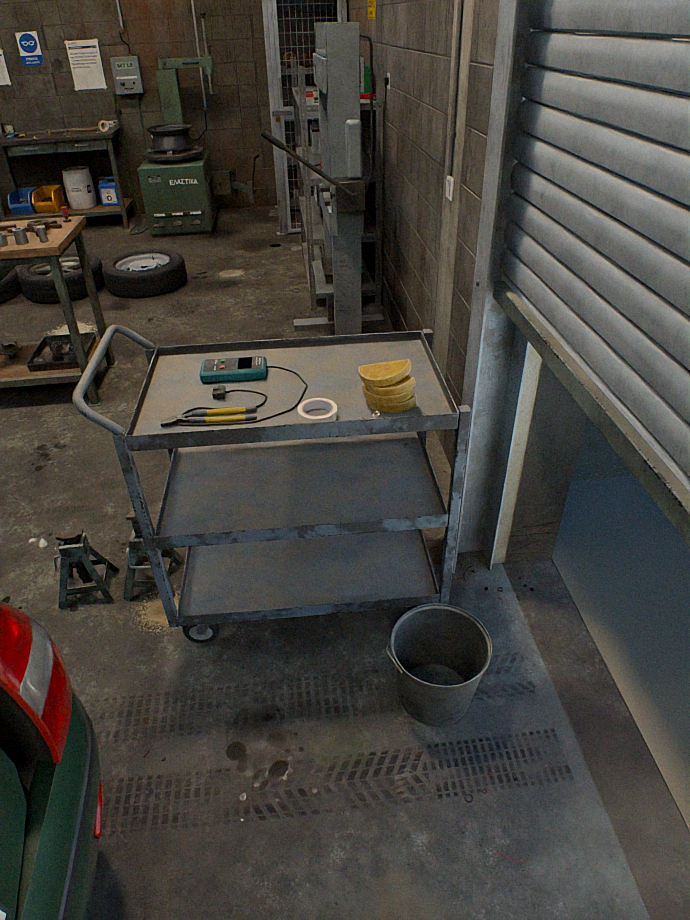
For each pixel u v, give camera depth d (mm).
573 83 1195
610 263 1142
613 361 1152
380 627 2117
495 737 1783
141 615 2175
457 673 1956
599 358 1199
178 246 5630
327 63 2698
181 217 5779
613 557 2362
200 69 5850
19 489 2770
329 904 1443
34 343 3584
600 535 2462
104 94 5906
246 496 1891
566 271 1321
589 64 1123
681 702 1856
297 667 1993
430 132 2661
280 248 5500
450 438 2788
